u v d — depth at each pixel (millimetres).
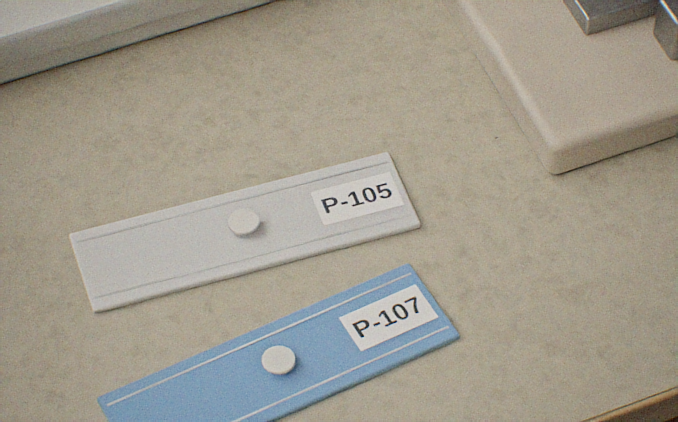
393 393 668
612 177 721
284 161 728
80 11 734
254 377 669
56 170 727
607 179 721
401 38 762
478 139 733
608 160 726
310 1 775
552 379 671
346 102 744
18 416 665
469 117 739
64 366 676
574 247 703
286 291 694
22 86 751
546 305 689
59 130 738
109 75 754
